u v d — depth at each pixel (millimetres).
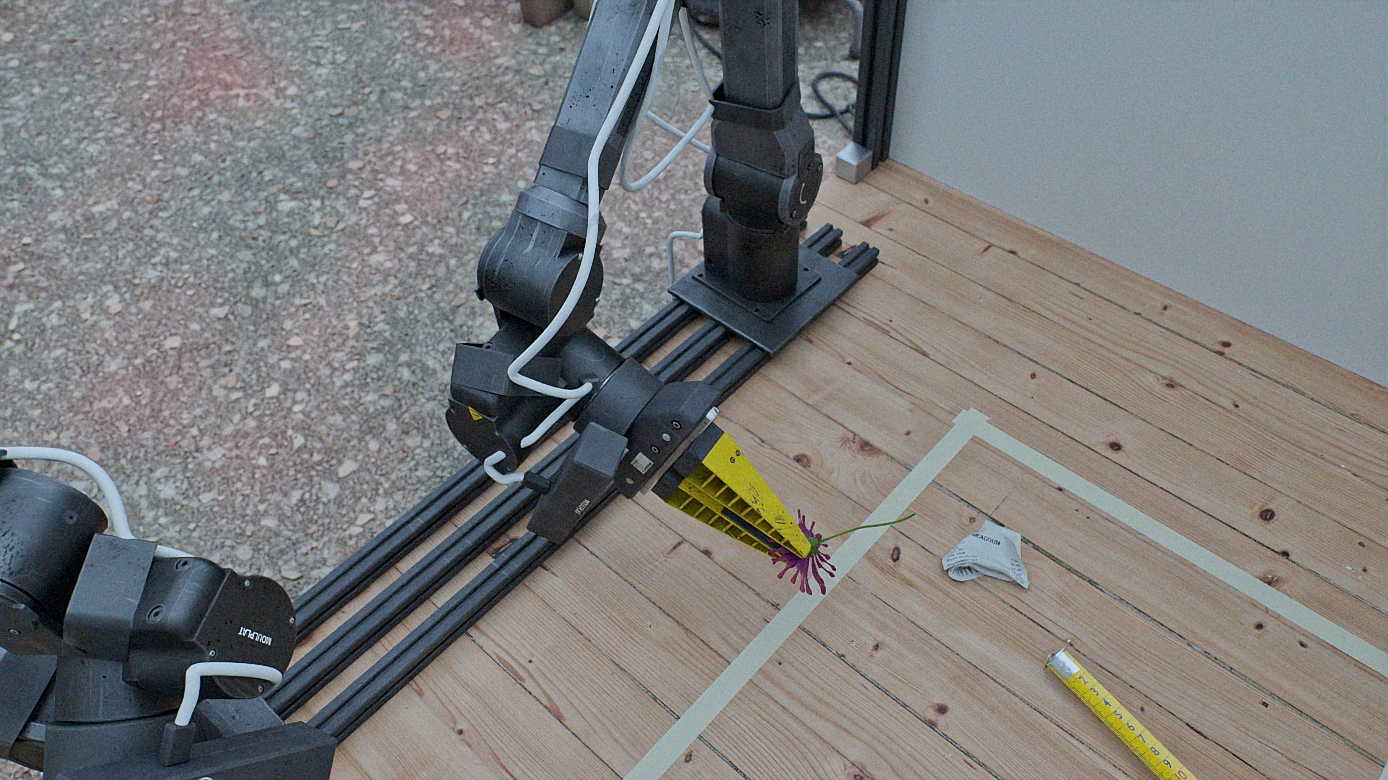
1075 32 883
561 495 643
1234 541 794
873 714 717
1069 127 942
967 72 982
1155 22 832
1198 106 849
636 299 2143
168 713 519
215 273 2245
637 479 716
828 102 2527
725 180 858
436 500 828
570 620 773
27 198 2440
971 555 774
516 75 2699
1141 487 830
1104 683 725
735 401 905
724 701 727
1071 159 961
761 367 927
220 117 2625
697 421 638
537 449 879
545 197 610
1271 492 822
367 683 727
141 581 480
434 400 1984
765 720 717
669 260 1037
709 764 699
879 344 942
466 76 2705
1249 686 720
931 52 997
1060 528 808
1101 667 733
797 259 929
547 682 742
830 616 767
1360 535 794
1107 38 867
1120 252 986
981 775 687
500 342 647
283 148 2530
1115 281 982
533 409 650
